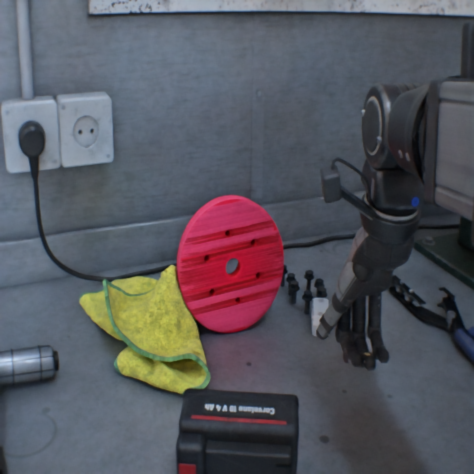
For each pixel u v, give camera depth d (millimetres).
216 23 951
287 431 516
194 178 1010
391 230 583
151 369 711
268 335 809
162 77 941
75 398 680
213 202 774
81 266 958
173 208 1010
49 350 698
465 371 735
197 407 537
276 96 1028
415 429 639
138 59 919
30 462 586
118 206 971
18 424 636
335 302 658
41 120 843
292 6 971
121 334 723
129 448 610
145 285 859
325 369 740
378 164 557
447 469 584
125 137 945
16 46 843
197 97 973
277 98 1030
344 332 691
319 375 729
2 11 823
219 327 802
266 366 745
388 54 1093
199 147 998
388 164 555
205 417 525
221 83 983
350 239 1108
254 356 764
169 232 1002
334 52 1048
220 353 769
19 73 855
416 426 643
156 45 924
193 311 786
